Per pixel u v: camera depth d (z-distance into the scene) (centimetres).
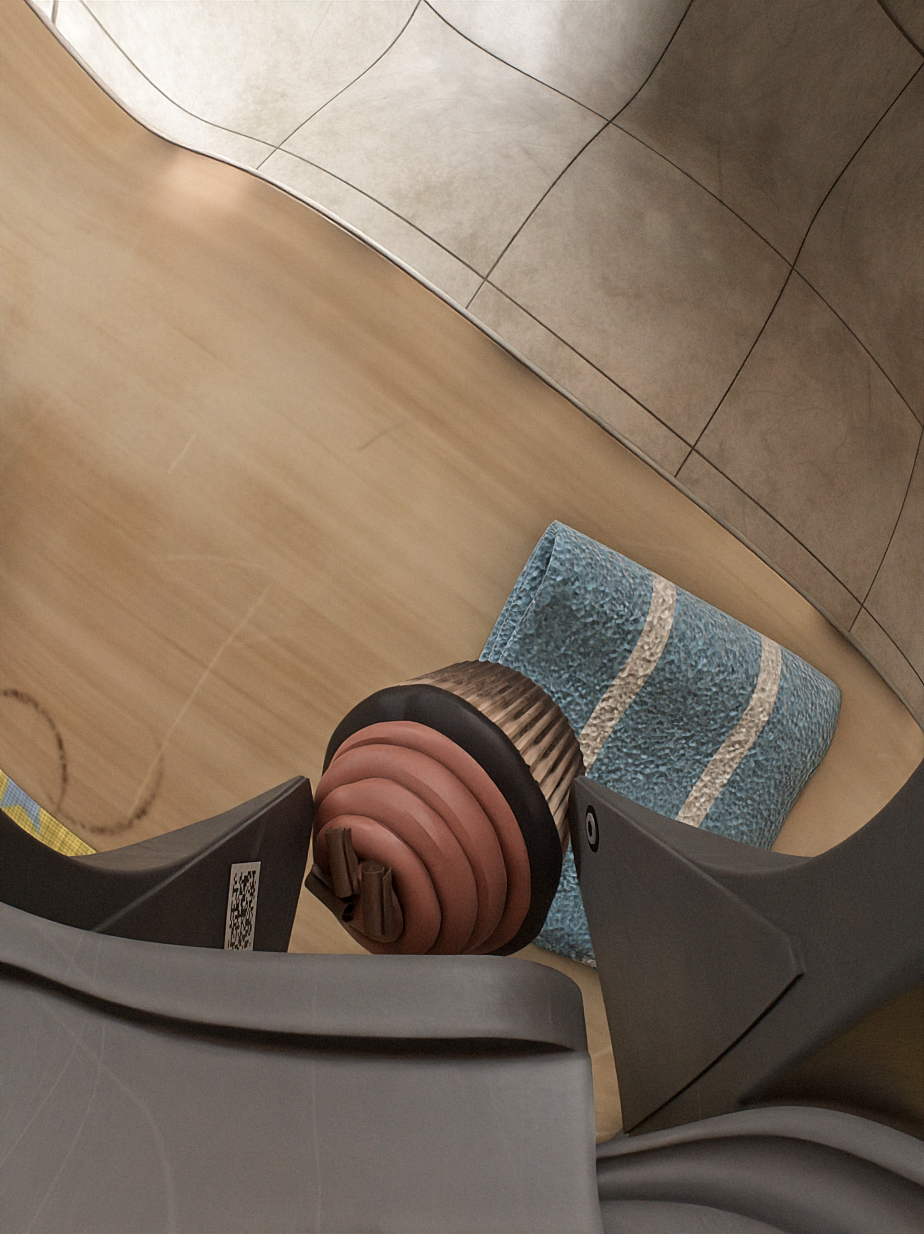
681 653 23.0
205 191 22.3
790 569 103.5
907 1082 5.2
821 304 100.7
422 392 23.5
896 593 105.6
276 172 92.3
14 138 21.3
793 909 5.7
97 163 21.6
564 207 96.3
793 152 98.1
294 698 24.0
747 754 24.1
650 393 99.5
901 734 26.2
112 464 22.8
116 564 23.1
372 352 23.3
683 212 97.7
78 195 21.6
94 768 23.6
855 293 101.1
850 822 26.3
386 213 94.3
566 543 22.4
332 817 13.8
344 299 23.1
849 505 103.6
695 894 7.8
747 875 6.7
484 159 94.7
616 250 97.4
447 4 91.4
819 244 99.8
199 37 88.7
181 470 23.1
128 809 23.8
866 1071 5.2
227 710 23.8
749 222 98.6
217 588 23.5
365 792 13.3
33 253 21.7
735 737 24.0
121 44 88.1
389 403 23.5
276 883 11.8
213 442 23.1
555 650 23.5
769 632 25.3
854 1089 5.6
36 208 21.5
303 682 24.0
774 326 100.3
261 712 23.9
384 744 14.1
